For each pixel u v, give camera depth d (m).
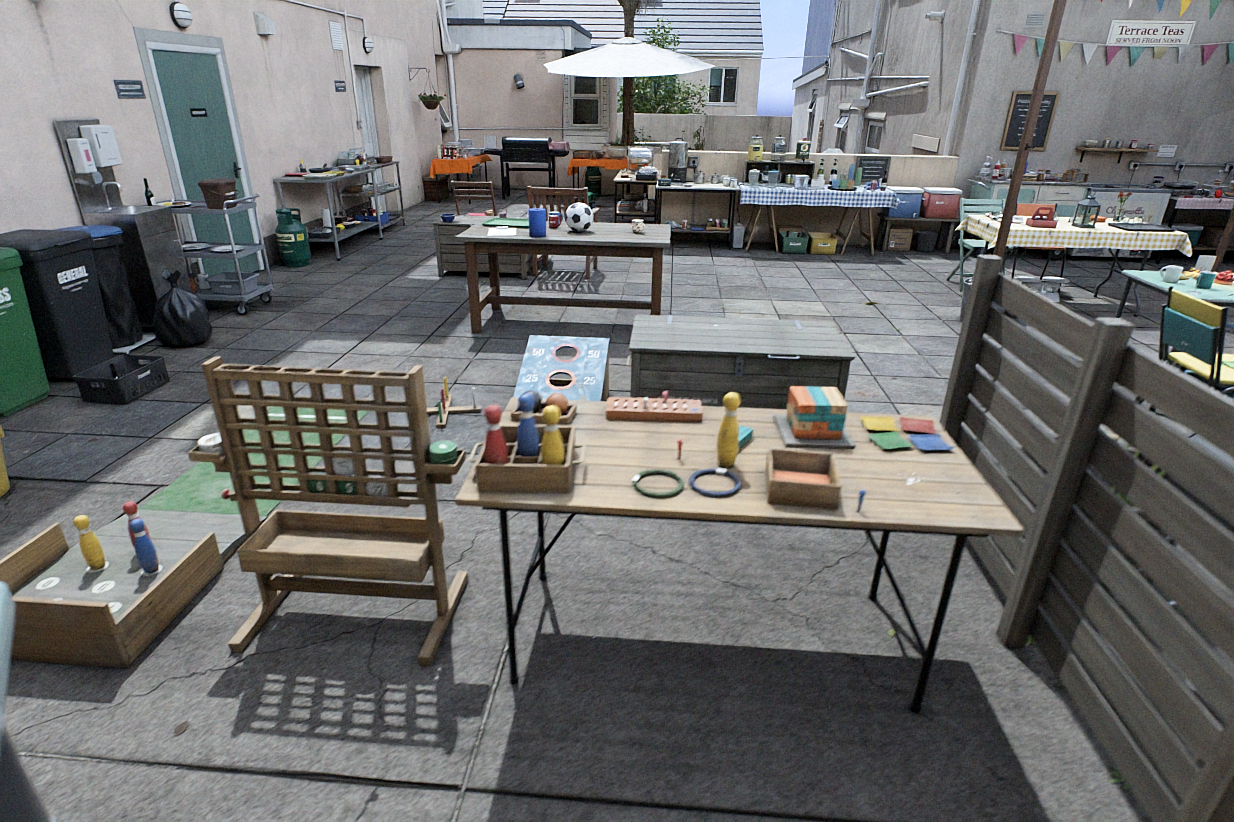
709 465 2.067
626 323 5.786
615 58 10.667
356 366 4.796
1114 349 1.963
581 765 1.978
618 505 1.859
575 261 7.889
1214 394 1.644
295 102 7.809
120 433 3.820
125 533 2.896
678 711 2.157
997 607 2.618
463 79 12.857
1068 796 1.911
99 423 3.928
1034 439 2.428
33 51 4.613
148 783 1.905
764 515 1.825
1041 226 6.001
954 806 1.879
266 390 4.392
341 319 5.769
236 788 1.896
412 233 9.282
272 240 7.482
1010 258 8.389
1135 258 8.496
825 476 1.941
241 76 6.822
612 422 2.327
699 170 8.781
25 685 2.209
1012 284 2.633
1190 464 1.708
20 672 2.258
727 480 1.988
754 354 3.453
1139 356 1.910
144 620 2.347
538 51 12.569
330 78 8.571
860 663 2.349
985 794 1.913
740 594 2.665
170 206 5.589
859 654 2.387
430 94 11.101
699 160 8.730
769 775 1.957
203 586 2.646
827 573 2.790
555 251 5.191
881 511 1.851
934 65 9.445
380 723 2.099
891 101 11.252
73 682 2.224
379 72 10.060
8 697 2.166
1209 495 1.645
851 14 14.169
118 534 2.886
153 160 5.720
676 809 1.869
